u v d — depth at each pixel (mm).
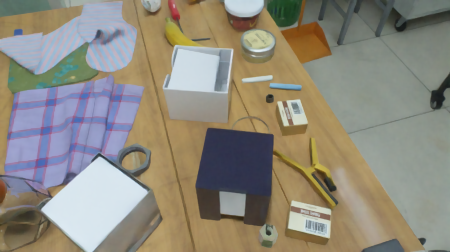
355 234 477
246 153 447
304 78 666
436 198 1442
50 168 542
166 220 490
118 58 699
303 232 451
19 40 723
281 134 583
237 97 636
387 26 2155
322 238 449
